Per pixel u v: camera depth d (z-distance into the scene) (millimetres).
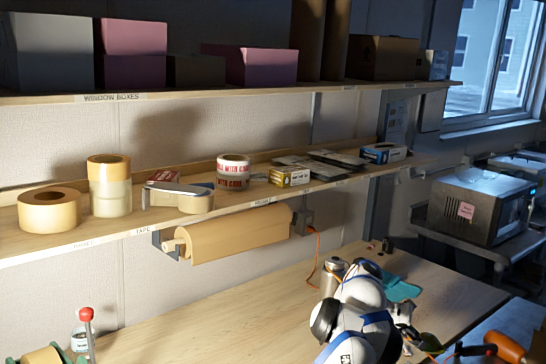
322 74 1687
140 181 1580
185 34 1600
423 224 2887
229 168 1546
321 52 1609
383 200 2708
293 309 1902
